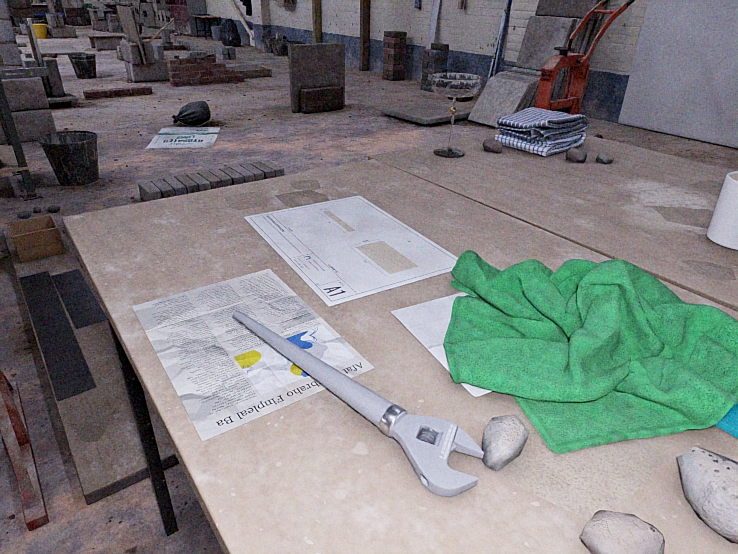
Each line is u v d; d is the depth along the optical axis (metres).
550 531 0.351
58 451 1.340
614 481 0.388
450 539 0.344
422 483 0.381
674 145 4.232
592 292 0.511
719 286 0.655
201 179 2.914
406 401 0.459
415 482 0.384
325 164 3.554
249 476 0.385
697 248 0.752
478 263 0.611
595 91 4.989
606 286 0.502
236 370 0.489
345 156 3.734
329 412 0.445
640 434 0.423
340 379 0.442
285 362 0.502
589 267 0.580
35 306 1.859
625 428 0.429
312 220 0.805
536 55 4.745
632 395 0.463
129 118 4.607
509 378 0.460
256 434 0.421
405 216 0.831
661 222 0.835
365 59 7.522
